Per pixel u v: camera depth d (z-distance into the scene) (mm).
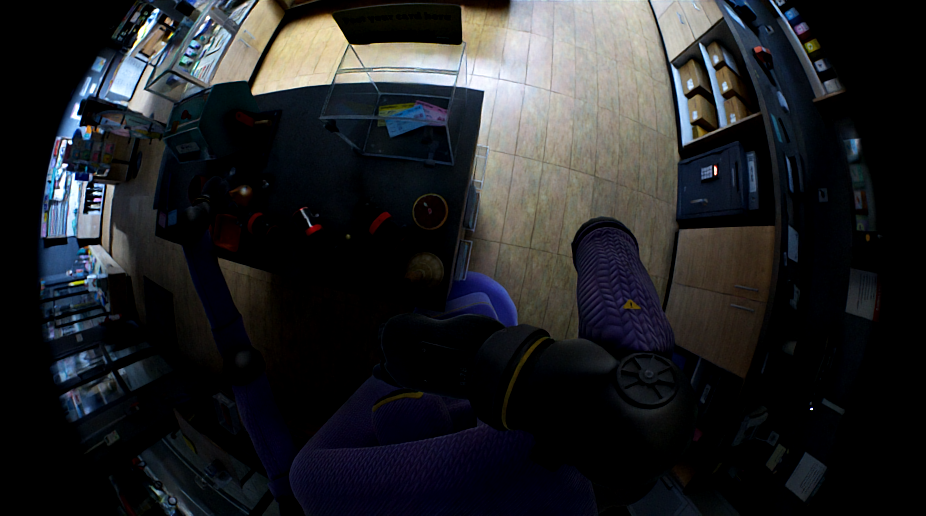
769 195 703
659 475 66
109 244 1570
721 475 608
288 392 1555
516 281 1451
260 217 483
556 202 1411
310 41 1338
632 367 92
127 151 1226
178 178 546
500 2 1288
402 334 167
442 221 499
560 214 1415
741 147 762
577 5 1263
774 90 427
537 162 1395
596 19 1271
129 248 1539
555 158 1390
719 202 975
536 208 1418
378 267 552
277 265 559
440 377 157
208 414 1247
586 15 1272
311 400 1552
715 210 1011
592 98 1346
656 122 1340
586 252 224
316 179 540
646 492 188
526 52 1330
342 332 1500
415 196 539
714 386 903
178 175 546
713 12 501
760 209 715
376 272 553
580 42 1305
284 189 543
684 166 1284
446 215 498
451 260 548
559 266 1439
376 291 557
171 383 1243
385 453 243
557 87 1348
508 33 1318
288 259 557
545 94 1356
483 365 131
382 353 180
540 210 1417
